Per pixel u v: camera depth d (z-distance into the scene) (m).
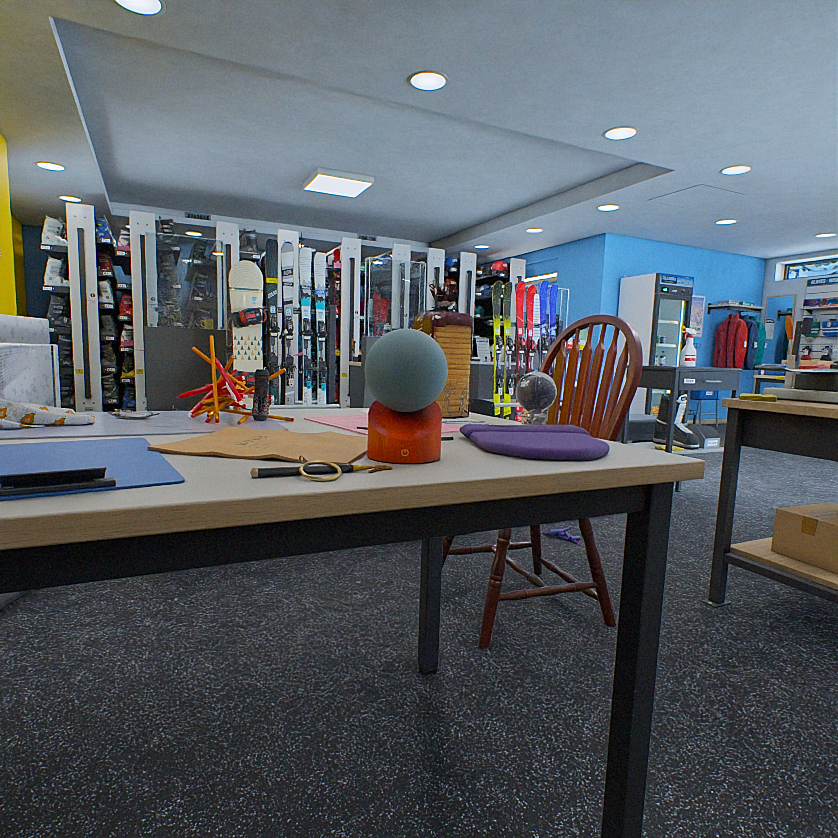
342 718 1.323
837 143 3.915
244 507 0.517
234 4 2.547
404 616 1.849
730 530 1.976
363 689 1.440
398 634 1.728
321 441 0.811
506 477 0.644
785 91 3.198
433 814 1.054
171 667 1.513
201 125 4.353
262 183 5.812
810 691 1.490
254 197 6.351
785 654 1.678
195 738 1.240
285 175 5.525
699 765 1.203
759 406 1.820
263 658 1.571
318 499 0.548
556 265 7.783
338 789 1.107
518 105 3.476
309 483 0.580
